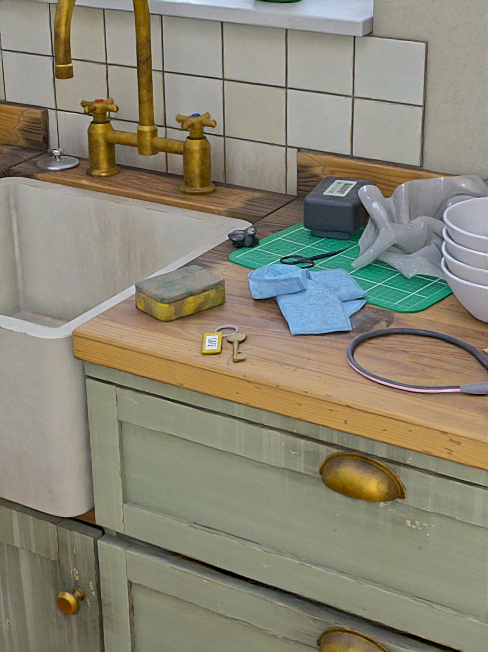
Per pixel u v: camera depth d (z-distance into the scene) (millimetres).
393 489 1382
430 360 1444
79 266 2066
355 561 1469
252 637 1600
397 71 1806
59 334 1547
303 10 1852
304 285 1574
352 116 1871
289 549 1515
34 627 1819
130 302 1601
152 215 1953
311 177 1928
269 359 1451
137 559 1646
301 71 1885
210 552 1573
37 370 1566
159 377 1485
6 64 2172
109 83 2074
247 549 1539
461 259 1488
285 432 1448
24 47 2139
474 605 1404
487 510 1341
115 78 2064
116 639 1723
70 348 1553
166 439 1554
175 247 1951
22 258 2125
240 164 1999
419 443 1330
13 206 2093
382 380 1388
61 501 1638
